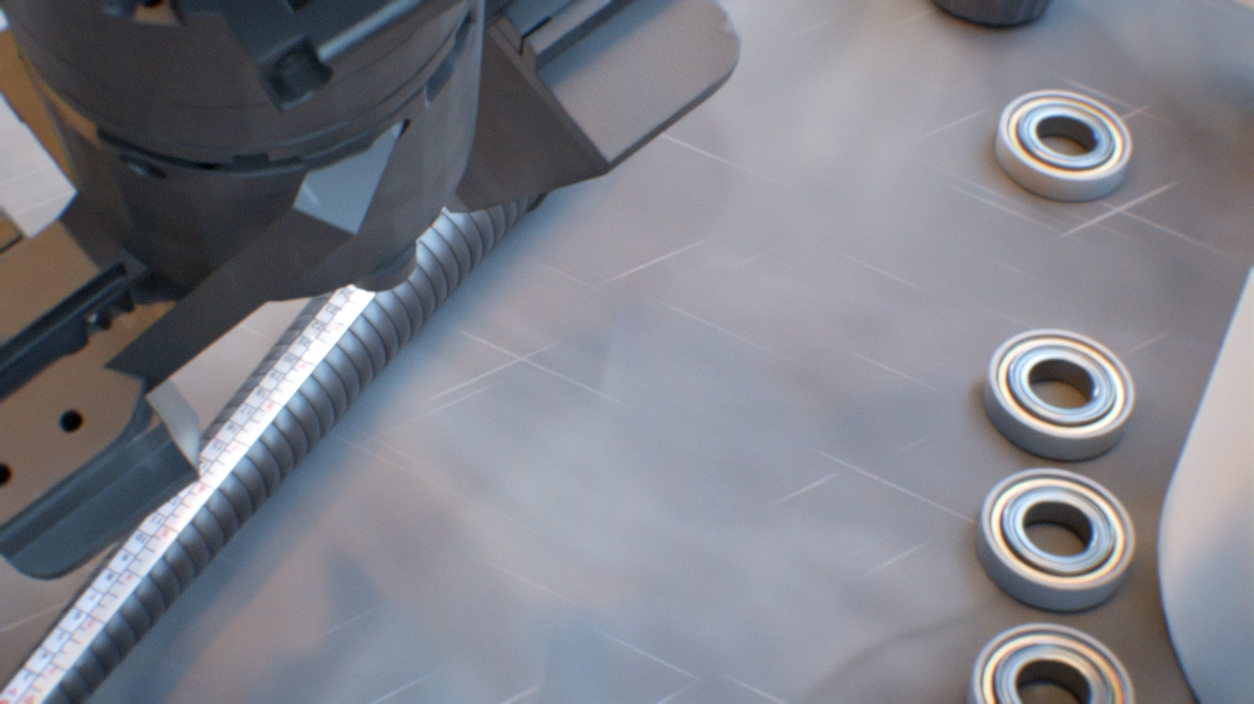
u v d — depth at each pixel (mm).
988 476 510
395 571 480
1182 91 602
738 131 577
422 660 466
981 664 467
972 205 566
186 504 460
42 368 339
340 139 277
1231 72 609
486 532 488
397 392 512
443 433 505
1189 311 548
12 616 464
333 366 486
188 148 272
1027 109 580
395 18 235
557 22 363
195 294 311
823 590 485
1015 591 486
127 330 341
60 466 336
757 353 528
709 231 553
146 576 448
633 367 522
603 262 543
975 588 489
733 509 498
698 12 373
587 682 465
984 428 519
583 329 529
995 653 470
